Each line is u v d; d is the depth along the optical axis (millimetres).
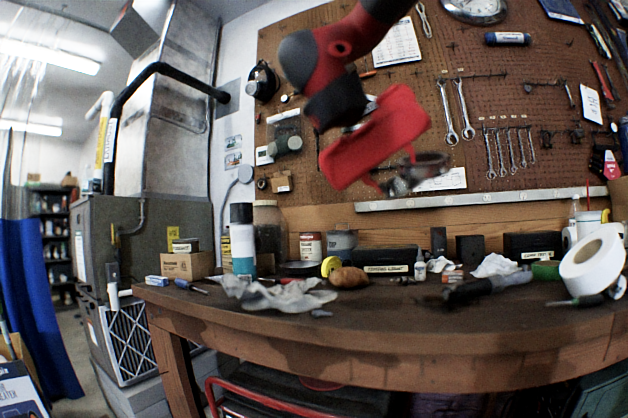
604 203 634
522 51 769
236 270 604
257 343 478
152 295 610
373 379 379
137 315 924
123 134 1181
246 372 716
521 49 770
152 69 950
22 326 634
